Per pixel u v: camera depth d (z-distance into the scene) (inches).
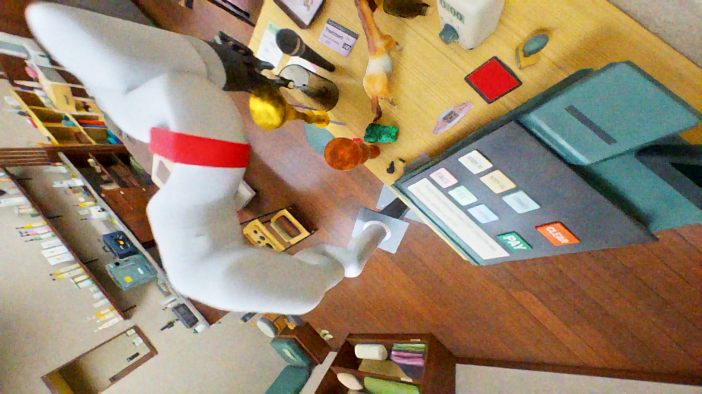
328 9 18.08
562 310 45.63
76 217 107.44
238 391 99.63
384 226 30.42
